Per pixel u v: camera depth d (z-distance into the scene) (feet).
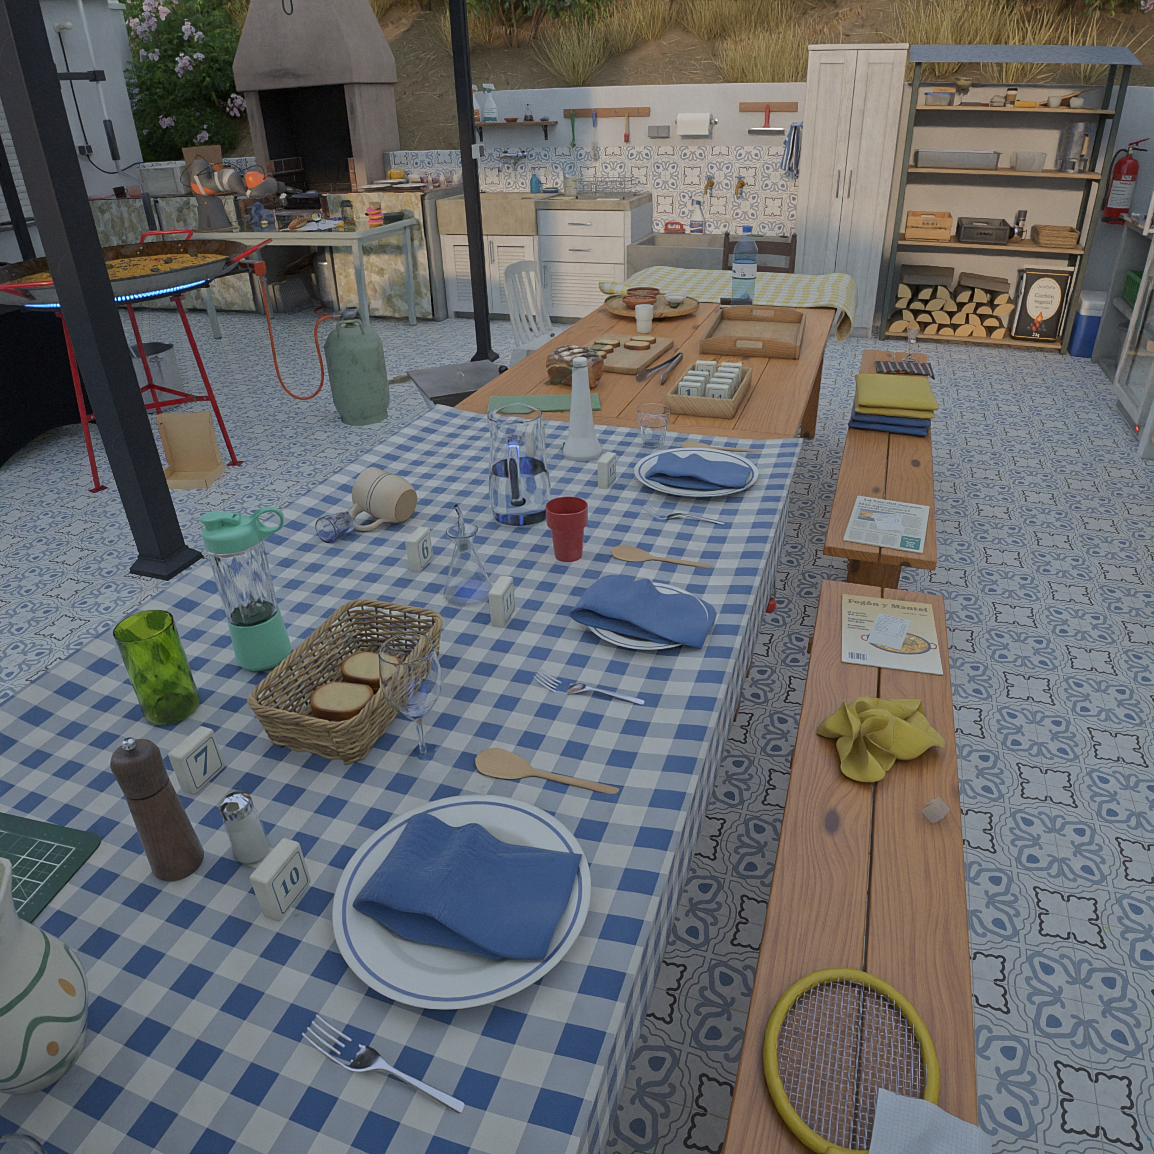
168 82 23.915
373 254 20.162
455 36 14.323
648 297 9.961
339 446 13.260
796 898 3.848
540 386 7.633
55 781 3.232
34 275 11.788
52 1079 2.155
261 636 3.751
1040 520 10.397
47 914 2.674
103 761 3.334
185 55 22.683
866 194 16.875
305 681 3.621
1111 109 15.785
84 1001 2.190
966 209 17.588
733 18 20.635
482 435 6.525
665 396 7.289
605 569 4.624
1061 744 6.792
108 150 22.904
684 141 18.824
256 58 20.042
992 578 9.177
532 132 19.835
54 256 7.914
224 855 2.899
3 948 1.968
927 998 3.376
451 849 2.789
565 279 19.471
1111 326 16.117
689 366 7.517
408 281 19.819
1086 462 12.020
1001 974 4.997
